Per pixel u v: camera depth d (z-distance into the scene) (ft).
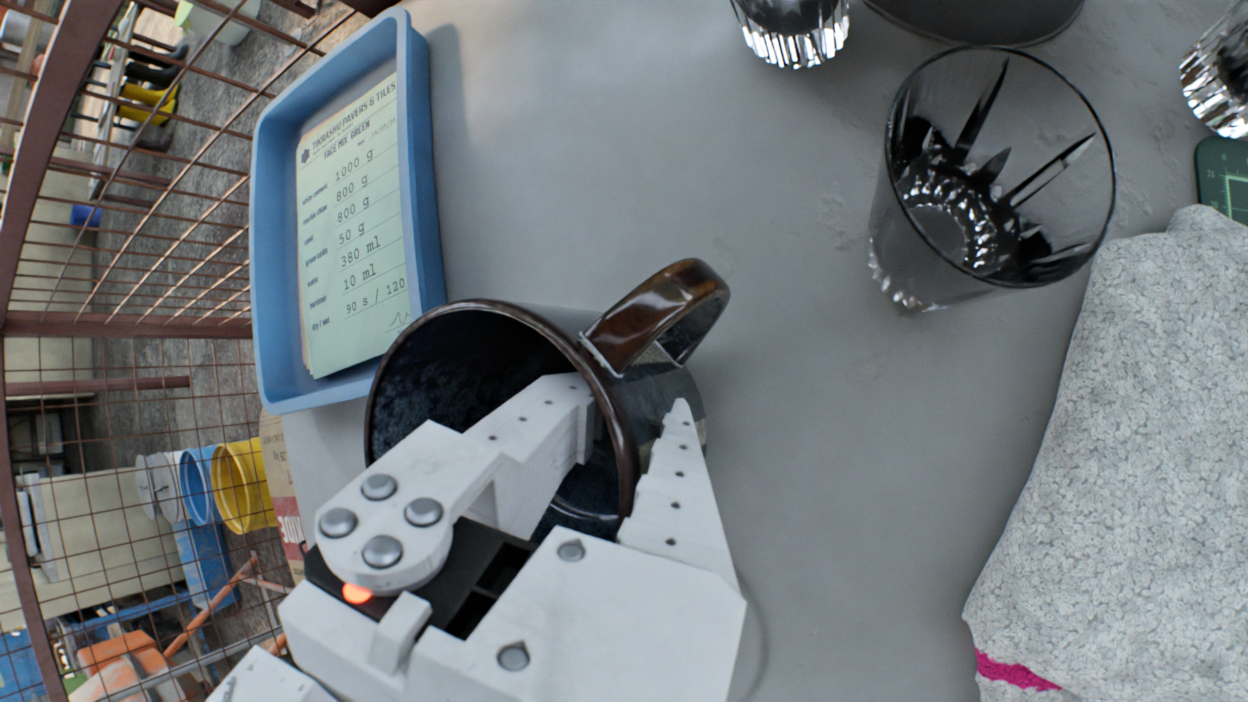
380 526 0.231
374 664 0.187
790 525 0.596
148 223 7.659
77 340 9.403
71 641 3.914
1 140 4.092
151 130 8.079
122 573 5.100
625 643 0.205
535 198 0.725
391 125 0.797
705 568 0.271
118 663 2.945
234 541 6.026
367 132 0.821
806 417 0.592
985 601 0.426
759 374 0.613
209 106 6.627
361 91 0.874
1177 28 0.385
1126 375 0.363
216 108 6.481
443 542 0.233
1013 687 0.423
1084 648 0.321
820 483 0.585
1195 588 0.264
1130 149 0.433
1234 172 0.364
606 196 0.685
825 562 0.579
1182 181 0.404
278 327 0.891
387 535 0.227
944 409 0.533
